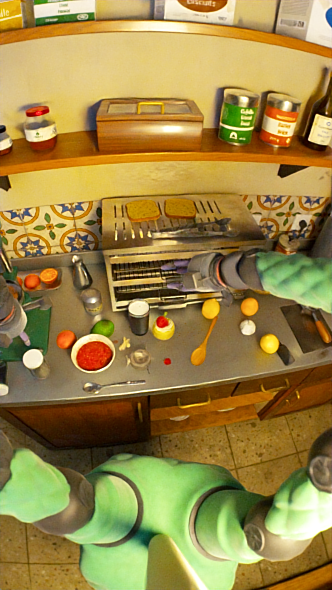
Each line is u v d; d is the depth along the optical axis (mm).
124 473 572
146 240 876
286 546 338
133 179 1007
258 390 1135
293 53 713
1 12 430
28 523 1257
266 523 360
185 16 508
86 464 1510
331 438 319
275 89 808
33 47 606
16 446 1527
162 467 607
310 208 1231
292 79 782
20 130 786
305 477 330
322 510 302
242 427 1702
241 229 940
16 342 963
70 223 1102
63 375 924
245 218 982
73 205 1043
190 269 620
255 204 1177
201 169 1017
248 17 622
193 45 680
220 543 415
